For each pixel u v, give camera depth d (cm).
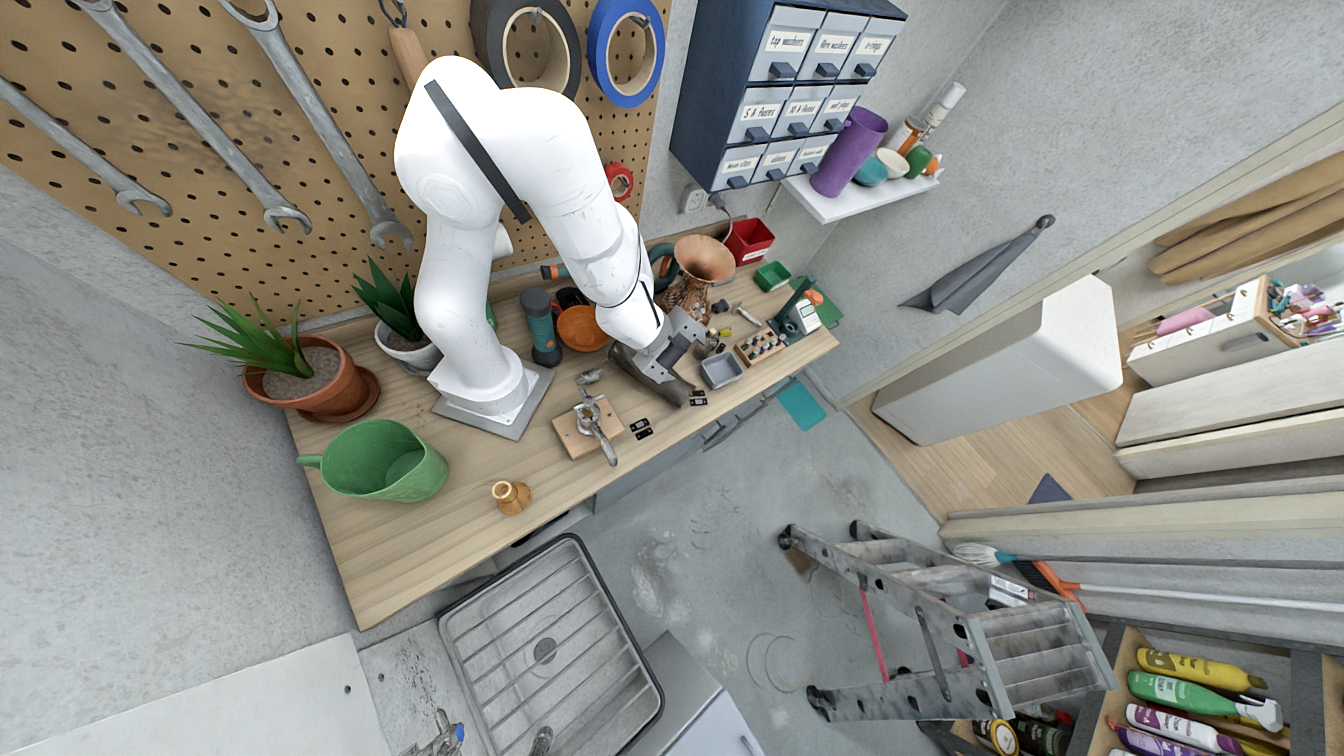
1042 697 78.5
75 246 35.8
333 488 41.4
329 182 41.3
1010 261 109.6
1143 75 78.4
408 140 23.5
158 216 35.9
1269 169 71.6
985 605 167.9
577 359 72.4
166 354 43.3
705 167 61.6
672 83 56.9
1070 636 87.1
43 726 21.4
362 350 62.2
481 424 60.8
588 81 47.9
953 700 83.1
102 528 28.9
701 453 165.3
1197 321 280.6
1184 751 93.7
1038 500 206.6
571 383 69.6
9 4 23.9
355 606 47.2
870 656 144.2
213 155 34.6
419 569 50.7
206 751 26.5
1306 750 79.3
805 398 195.7
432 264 40.5
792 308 87.2
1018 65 92.0
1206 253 174.3
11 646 21.8
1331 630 91.1
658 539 143.4
